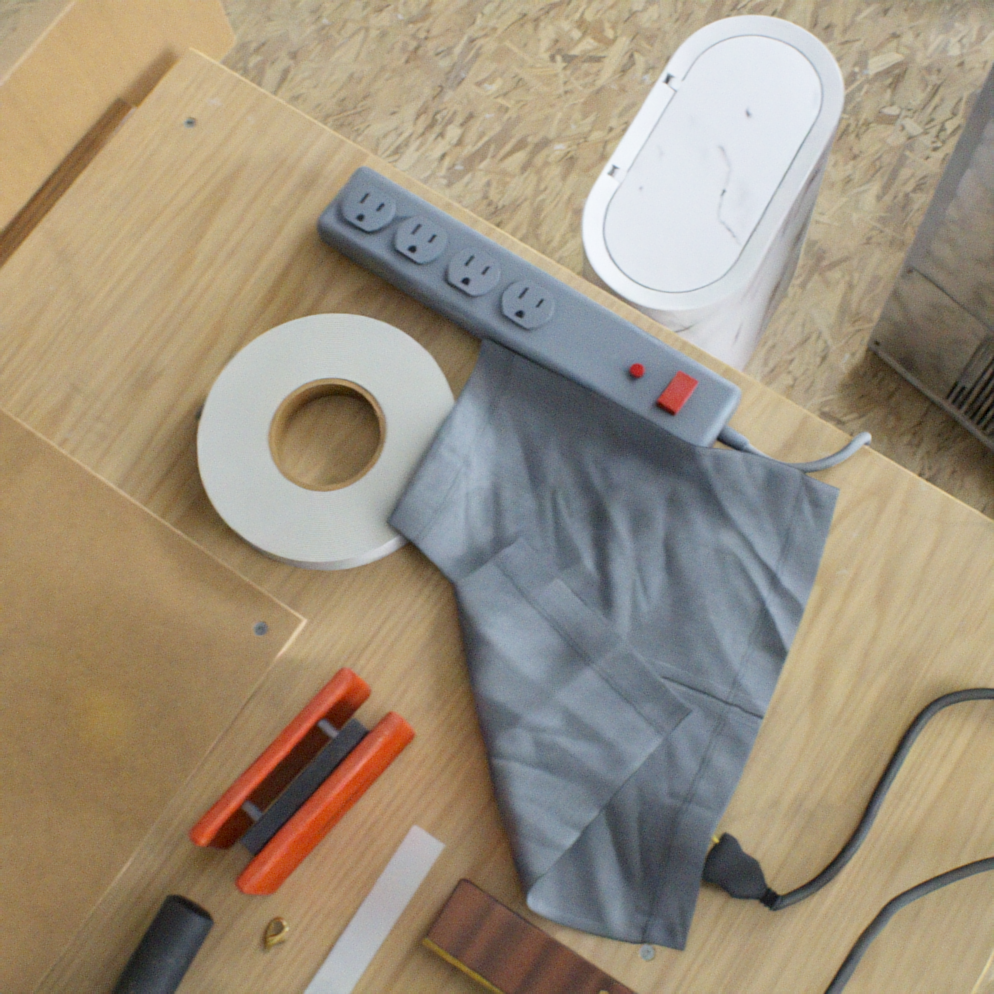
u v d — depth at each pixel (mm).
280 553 802
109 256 897
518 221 1857
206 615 810
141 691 798
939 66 1897
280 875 741
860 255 1812
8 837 775
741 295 1412
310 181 907
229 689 795
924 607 793
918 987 728
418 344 840
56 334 881
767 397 840
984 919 737
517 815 751
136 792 779
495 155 1892
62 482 843
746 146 1441
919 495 814
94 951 757
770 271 1516
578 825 756
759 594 797
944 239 1433
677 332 1431
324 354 842
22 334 883
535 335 828
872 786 762
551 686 782
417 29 1966
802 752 770
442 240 849
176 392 863
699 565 805
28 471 846
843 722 774
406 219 858
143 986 723
